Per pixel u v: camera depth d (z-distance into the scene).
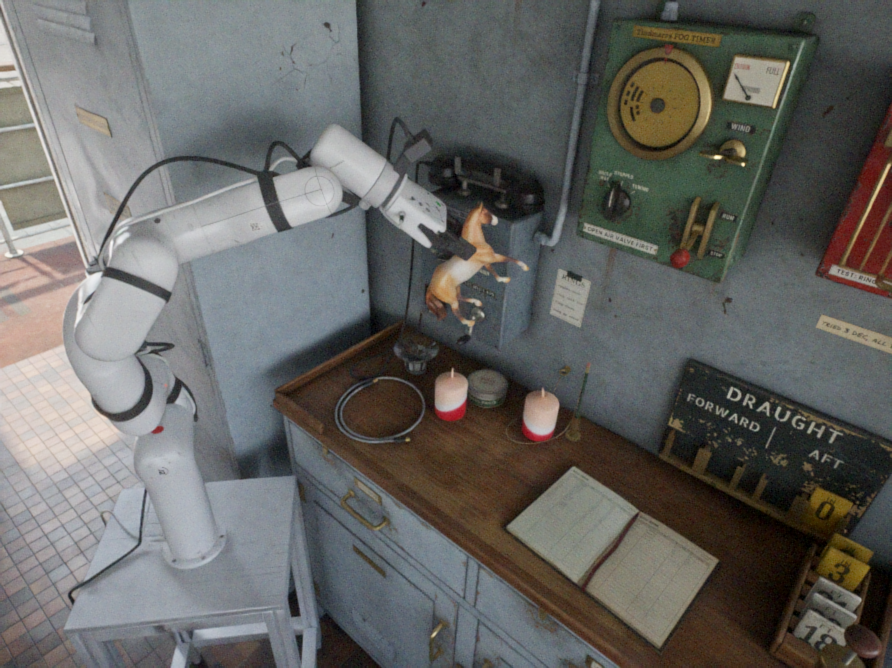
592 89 0.972
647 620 0.882
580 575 0.948
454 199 1.147
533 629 1.003
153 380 0.975
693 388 1.060
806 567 0.936
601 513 1.049
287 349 1.433
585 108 0.994
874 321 0.839
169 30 0.948
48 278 3.510
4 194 3.613
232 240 0.857
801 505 0.993
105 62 1.022
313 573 1.655
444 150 1.238
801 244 0.860
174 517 1.069
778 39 0.688
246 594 1.093
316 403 1.287
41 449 2.345
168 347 0.942
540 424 1.181
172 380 1.065
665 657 0.846
